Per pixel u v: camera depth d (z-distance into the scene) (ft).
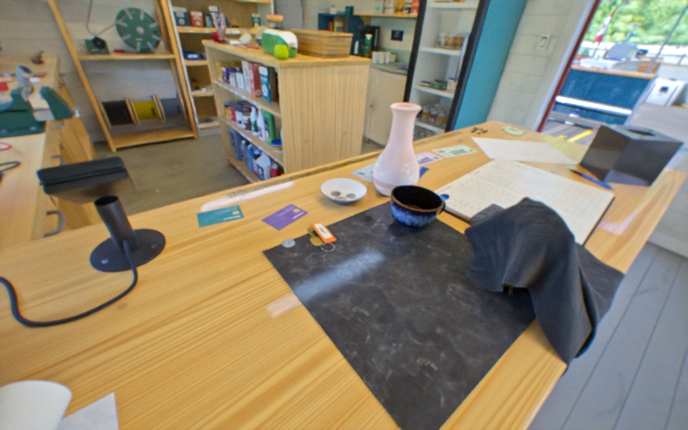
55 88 5.158
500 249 1.507
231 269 1.531
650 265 6.478
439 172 2.700
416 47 8.367
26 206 2.058
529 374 1.151
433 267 1.617
